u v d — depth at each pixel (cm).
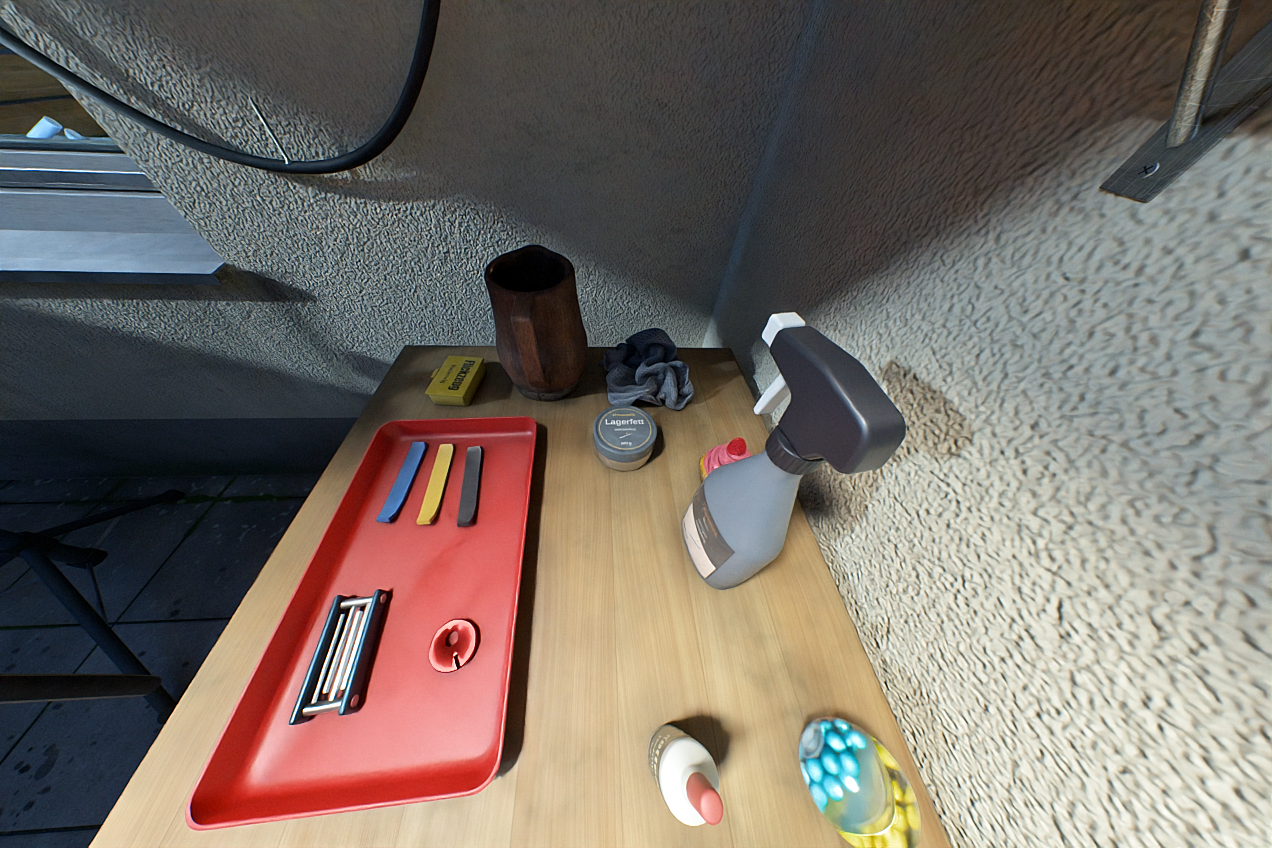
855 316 33.1
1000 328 21.1
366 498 35.2
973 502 22.8
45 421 91.5
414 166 50.4
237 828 20.8
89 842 65.3
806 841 21.7
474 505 35.2
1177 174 14.4
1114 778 16.5
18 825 66.1
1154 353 15.3
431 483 36.6
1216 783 13.8
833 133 35.9
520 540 33.3
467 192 53.5
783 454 18.2
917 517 26.8
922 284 26.2
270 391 86.9
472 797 22.2
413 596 29.7
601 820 21.9
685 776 17.4
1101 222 16.8
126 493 113.4
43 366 76.4
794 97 42.9
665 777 18.3
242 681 25.5
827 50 36.7
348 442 40.7
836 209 35.5
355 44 40.4
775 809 22.6
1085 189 17.4
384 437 39.2
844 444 14.4
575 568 32.3
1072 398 17.9
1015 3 20.1
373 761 22.9
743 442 34.0
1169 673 14.9
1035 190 19.4
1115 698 16.5
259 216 54.6
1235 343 13.3
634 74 43.8
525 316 31.6
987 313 21.8
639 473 39.9
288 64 41.3
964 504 23.3
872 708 26.4
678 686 26.7
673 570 32.7
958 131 23.4
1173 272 14.7
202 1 37.1
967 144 22.9
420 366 50.7
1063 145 18.2
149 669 83.2
